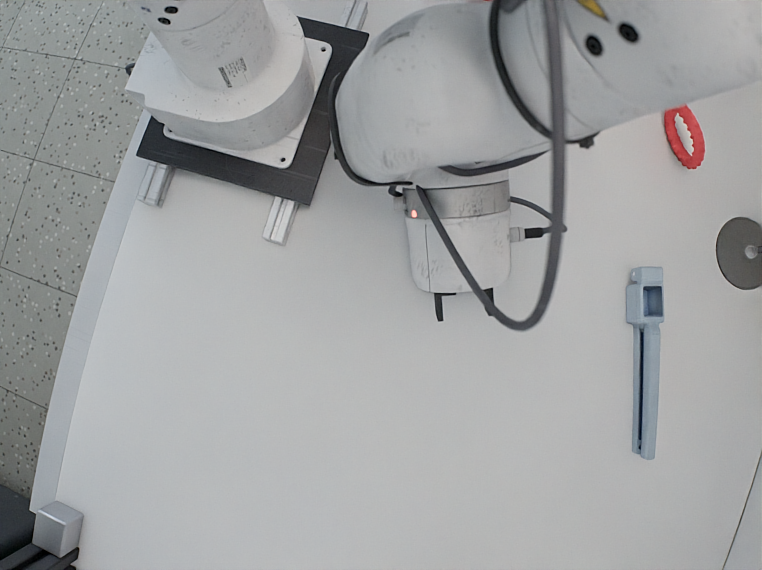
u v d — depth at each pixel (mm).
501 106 231
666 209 488
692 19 128
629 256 483
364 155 294
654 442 434
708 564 451
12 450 1147
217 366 471
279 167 459
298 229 484
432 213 334
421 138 244
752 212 489
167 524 455
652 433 435
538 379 471
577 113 205
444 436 466
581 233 485
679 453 464
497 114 234
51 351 1175
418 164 269
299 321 476
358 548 454
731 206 490
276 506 458
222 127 401
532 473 462
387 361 472
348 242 483
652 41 145
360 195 488
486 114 232
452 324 476
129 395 467
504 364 472
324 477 461
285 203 469
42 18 1270
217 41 317
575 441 465
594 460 463
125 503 456
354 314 476
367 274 480
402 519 457
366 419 467
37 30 1266
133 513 455
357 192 488
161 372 470
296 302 477
